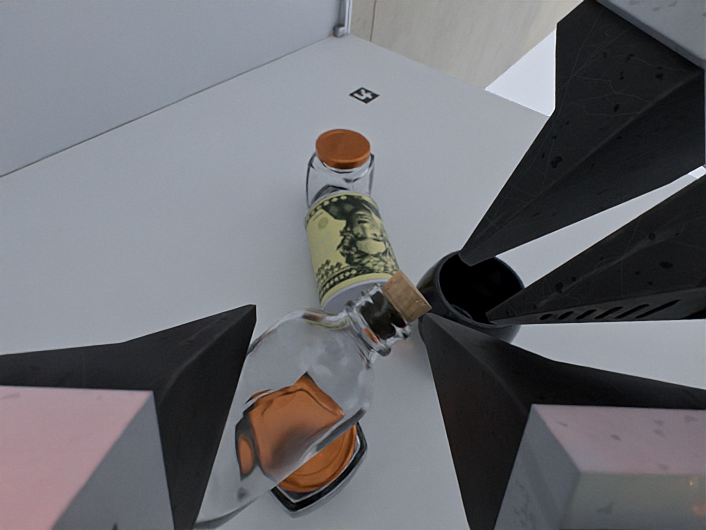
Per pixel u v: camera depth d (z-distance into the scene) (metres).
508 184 0.093
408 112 0.624
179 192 0.456
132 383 0.053
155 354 0.063
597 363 0.363
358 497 0.275
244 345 0.098
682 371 0.366
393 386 0.330
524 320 0.088
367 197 0.370
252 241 0.418
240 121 0.562
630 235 0.067
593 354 0.369
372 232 0.334
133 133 0.520
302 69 0.684
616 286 0.068
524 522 0.052
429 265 0.420
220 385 0.078
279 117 0.579
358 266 0.305
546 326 0.384
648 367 0.365
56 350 0.062
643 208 0.521
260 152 0.520
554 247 0.457
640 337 0.386
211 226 0.427
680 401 0.058
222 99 0.596
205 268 0.390
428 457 0.297
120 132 0.519
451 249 0.439
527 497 0.051
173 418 0.055
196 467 0.066
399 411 0.317
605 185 0.086
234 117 0.567
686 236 0.060
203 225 0.426
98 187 0.449
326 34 0.776
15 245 0.386
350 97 0.637
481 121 0.627
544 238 0.465
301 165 0.510
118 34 0.464
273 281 0.387
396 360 0.345
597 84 0.077
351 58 0.731
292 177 0.493
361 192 0.366
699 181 0.060
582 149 0.078
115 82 0.492
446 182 0.517
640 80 0.070
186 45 0.543
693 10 0.066
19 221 0.406
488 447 0.064
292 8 0.665
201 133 0.535
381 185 0.500
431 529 0.267
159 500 0.052
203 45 0.565
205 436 0.070
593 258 0.072
